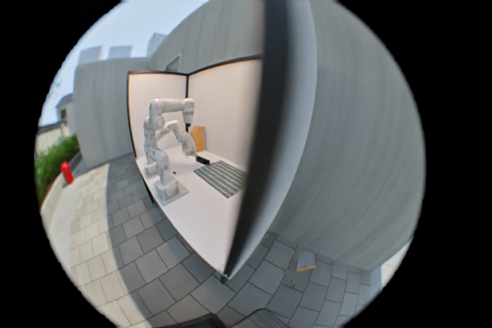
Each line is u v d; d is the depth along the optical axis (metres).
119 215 1.047
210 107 1.121
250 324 0.130
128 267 0.544
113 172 1.873
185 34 0.966
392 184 0.251
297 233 0.983
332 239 0.707
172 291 0.511
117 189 1.461
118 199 1.281
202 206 0.632
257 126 0.066
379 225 0.327
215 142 1.249
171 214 0.546
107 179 1.613
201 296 0.531
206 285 0.636
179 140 0.825
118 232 0.833
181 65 1.268
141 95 0.853
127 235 0.857
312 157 0.719
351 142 0.483
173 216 0.537
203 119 1.250
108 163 2.183
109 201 1.177
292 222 0.994
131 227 0.972
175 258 0.823
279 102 0.053
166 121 1.238
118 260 0.547
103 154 2.134
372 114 0.303
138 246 0.801
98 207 0.983
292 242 1.051
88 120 1.391
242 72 0.762
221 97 0.990
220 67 0.858
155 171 0.851
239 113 0.937
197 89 1.148
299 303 0.395
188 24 0.839
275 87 0.056
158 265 0.702
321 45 0.328
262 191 0.080
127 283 0.390
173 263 0.769
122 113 2.269
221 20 0.607
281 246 1.022
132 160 2.485
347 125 0.471
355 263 0.468
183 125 1.460
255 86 0.057
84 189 1.119
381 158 0.322
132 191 1.522
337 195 0.638
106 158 2.255
